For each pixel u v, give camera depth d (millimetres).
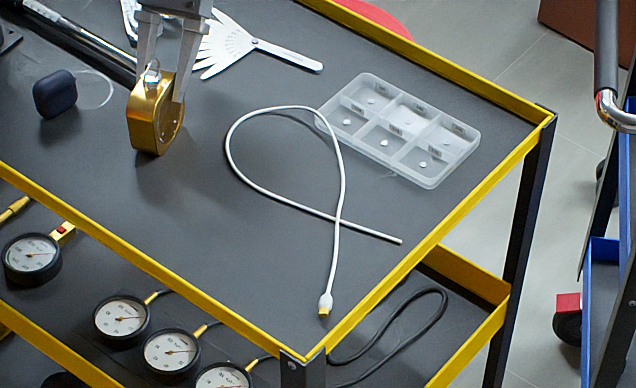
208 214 1305
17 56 1450
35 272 1655
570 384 2243
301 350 1199
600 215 2089
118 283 1684
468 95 1430
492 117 1408
